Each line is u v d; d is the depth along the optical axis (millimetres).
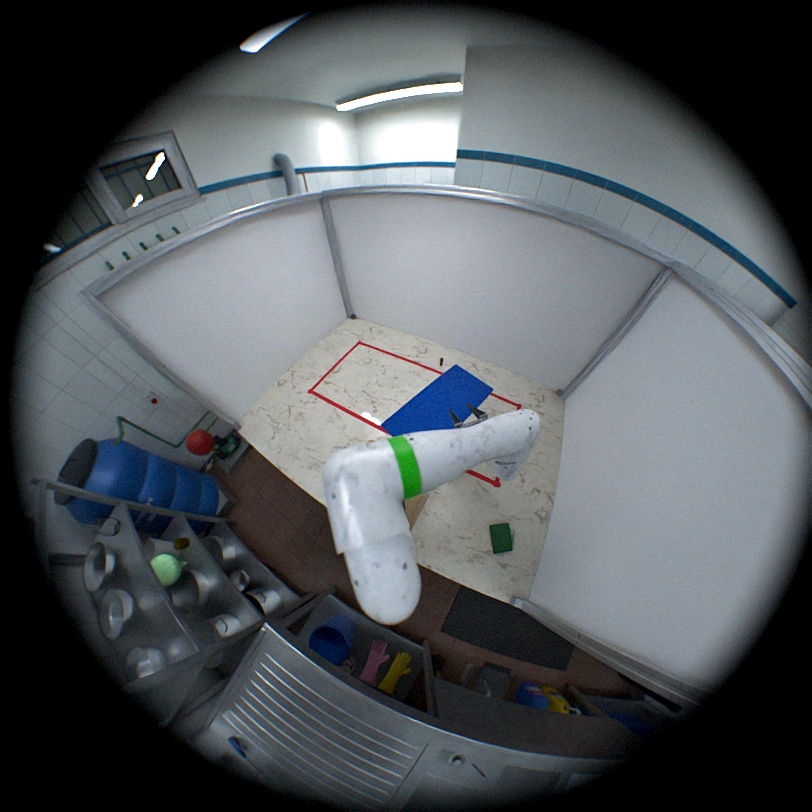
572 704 663
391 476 306
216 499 1356
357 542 238
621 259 550
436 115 1019
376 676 794
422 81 643
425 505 862
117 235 434
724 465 212
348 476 287
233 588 740
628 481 481
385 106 1028
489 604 1197
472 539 782
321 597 992
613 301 686
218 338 778
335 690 417
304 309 1205
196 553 797
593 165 597
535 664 901
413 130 1183
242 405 1057
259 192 1042
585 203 775
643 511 381
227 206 915
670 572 232
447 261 954
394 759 264
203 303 643
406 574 236
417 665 848
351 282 1351
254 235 691
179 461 1331
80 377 505
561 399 1218
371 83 662
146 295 420
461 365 1345
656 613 208
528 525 807
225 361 861
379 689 743
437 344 1459
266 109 630
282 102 661
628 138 402
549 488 901
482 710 471
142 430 943
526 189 877
